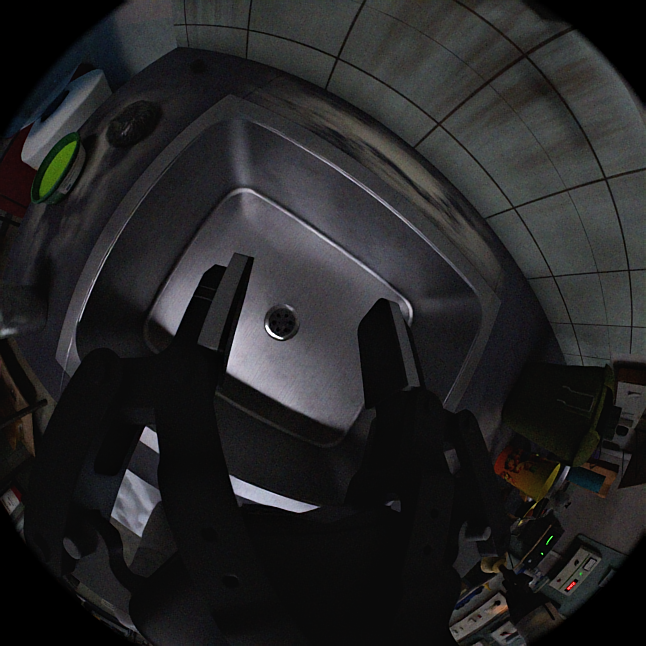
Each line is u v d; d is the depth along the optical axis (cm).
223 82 17.5
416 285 36.5
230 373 34.9
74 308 14.3
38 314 10.9
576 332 30.3
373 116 23.0
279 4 7.6
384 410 7.1
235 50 15.9
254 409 36.0
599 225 13.0
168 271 30.7
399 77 15.4
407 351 7.3
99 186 14.3
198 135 17.5
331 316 39.1
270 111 19.4
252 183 32.9
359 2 6.6
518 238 26.5
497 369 29.9
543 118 9.6
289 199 32.9
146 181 16.2
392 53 12.5
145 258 23.1
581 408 17.5
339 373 39.8
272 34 12.9
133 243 19.2
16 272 9.2
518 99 9.8
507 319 30.3
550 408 22.5
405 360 7.0
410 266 32.5
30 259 10.6
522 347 32.1
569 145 9.6
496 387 30.1
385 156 23.7
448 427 6.4
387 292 41.9
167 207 21.6
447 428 6.5
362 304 40.6
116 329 22.7
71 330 14.1
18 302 7.3
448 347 31.8
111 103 12.0
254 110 18.9
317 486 26.5
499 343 29.8
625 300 14.8
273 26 11.4
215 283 6.1
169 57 13.4
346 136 22.3
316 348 38.6
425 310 39.8
